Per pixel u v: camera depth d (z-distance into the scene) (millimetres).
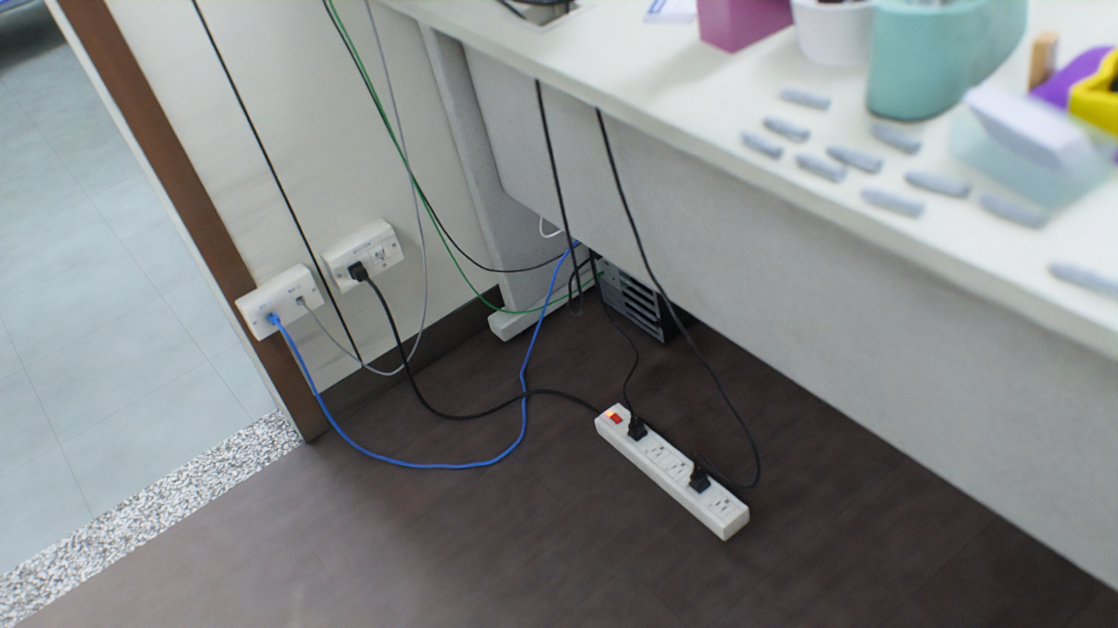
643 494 1492
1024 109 707
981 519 1355
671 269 1292
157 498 1679
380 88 1494
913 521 1371
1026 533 1327
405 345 1749
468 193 1688
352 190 1545
